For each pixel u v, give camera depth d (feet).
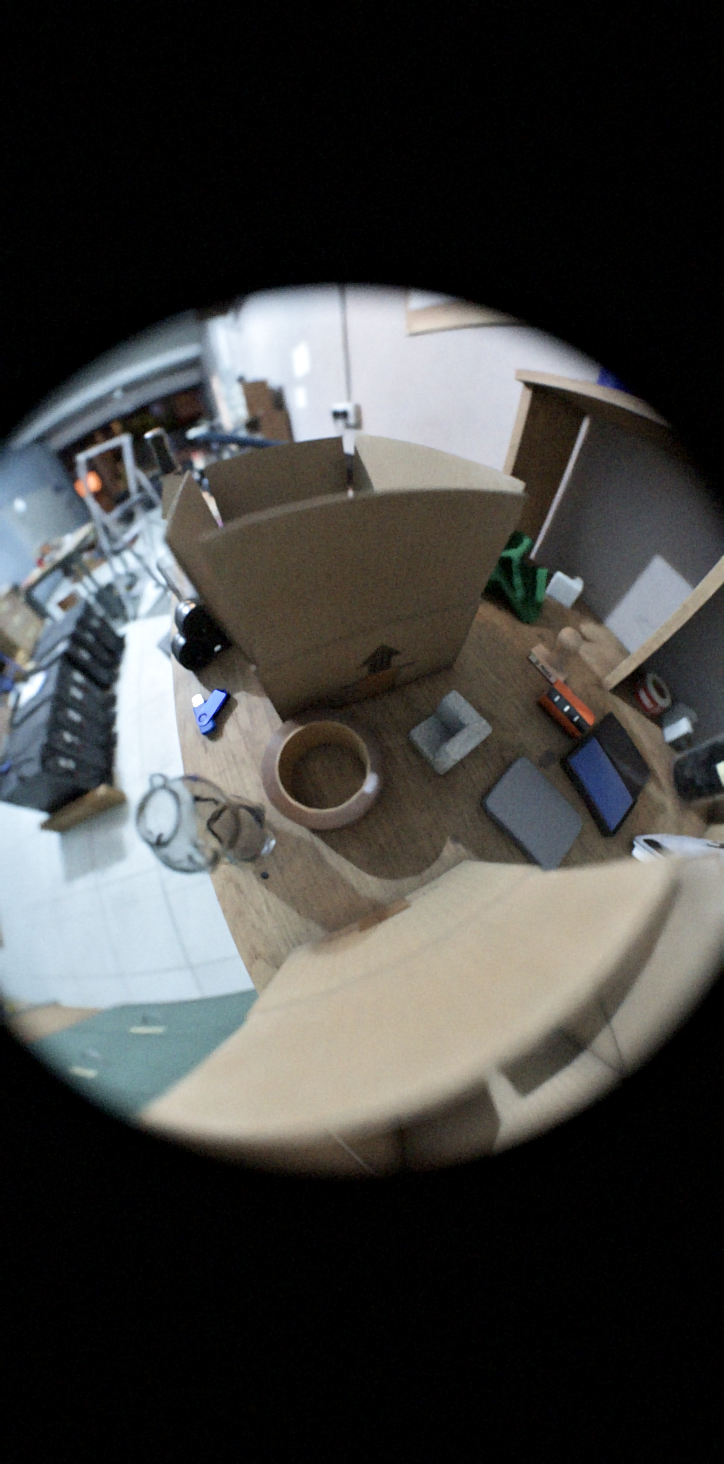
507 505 0.382
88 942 2.599
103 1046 0.940
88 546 9.505
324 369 1.639
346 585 0.492
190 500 0.532
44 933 2.510
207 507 0.810
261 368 2.557
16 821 3.540
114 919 2.847
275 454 0.797
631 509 0.636
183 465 12.076
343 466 0.936
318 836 0.799
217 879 0.747
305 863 0.765
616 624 1.100
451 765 0.743
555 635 1.107
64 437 6.139
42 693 2.994
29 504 5.893
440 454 0.517
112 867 3.232
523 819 0.720
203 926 2.900
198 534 0.514
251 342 1.976
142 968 2.526
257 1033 0.217
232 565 0.354
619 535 0.794
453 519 0.401
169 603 6.008
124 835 3.474
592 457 0.629
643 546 0.695
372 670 0.837
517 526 1.160
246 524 0.301
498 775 0.838
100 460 12.608
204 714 0.974
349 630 0.634
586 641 1.089
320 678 0.768
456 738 0.733
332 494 1.050
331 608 0.539
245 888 0.735
